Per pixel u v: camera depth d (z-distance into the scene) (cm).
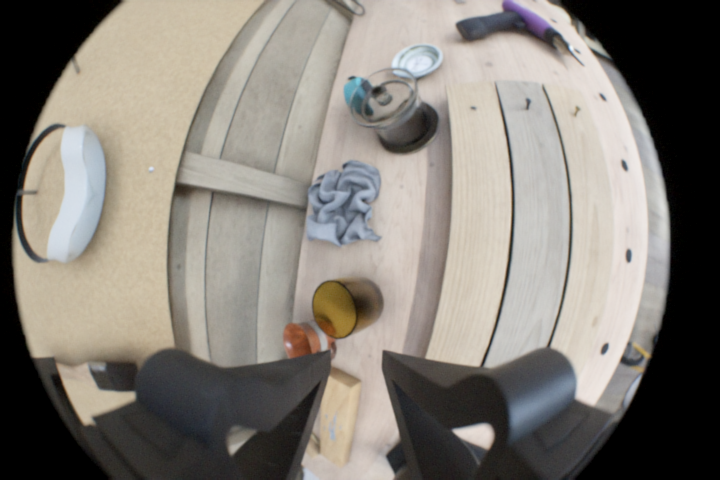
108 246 13.8
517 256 14.9
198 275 30.6
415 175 26.2
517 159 14.4
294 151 41.3
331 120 37.7
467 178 18.4
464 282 18.5
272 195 34.8
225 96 26.3
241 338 39.2
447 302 19.5
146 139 15.1
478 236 17.7
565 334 10.0
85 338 9.2
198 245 29.9
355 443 29.8
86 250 10.7
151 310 19.5
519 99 12.7
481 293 17.2
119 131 11.4
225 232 33.6
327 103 44.6
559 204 11.5
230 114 28.4
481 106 16.2
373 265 30.3
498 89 14.3
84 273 10.5
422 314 24.8
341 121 35.8
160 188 18.8
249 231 37.5
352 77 26.3
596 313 7.4
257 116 32.5
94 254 11.9
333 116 37.4
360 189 31.8
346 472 30.4
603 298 7.0
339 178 32.3
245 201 35.5
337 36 39.4
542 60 9.4
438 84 22.7
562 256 11.4
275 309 45.6
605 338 6.5
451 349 18.6
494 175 16.3
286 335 32.9
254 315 41.3
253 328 41.4
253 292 40.4
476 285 17.6
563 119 9.2
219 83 24.3
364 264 31.4
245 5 14.7
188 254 28.7
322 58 38.8
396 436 24.5
